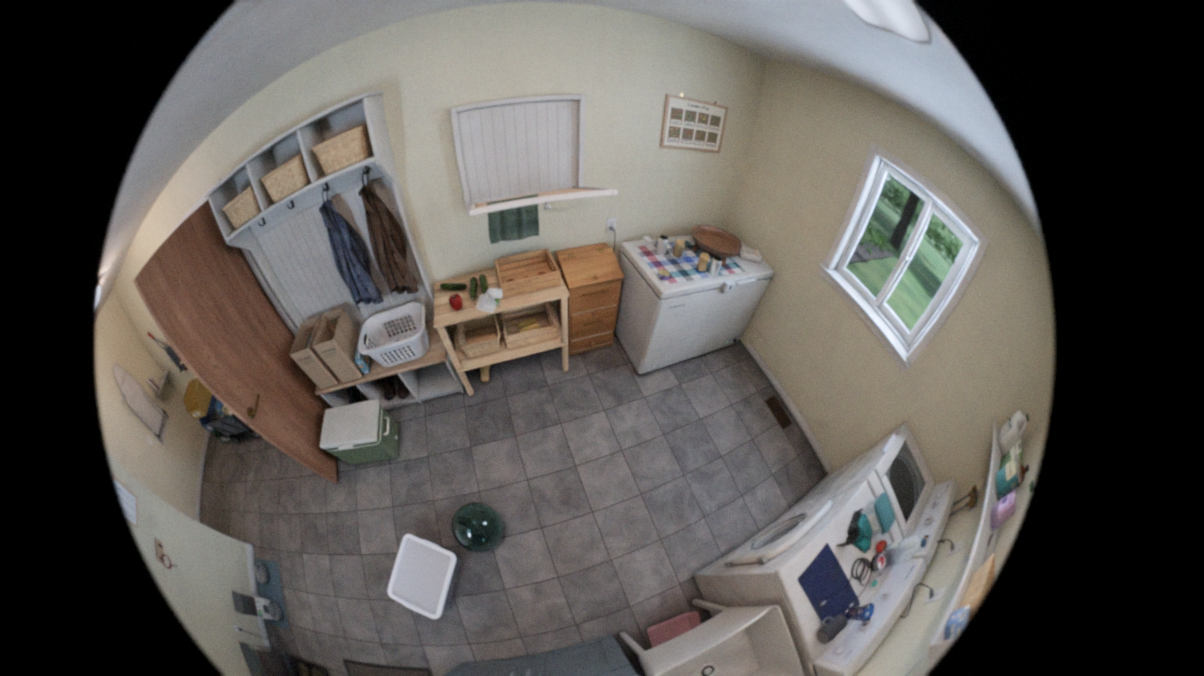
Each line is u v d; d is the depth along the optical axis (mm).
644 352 2110
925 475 696
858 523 654
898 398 1047
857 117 789
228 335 837
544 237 1921
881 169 856
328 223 1127
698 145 1666
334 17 283
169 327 346
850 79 633
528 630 1149
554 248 2013
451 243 1715
